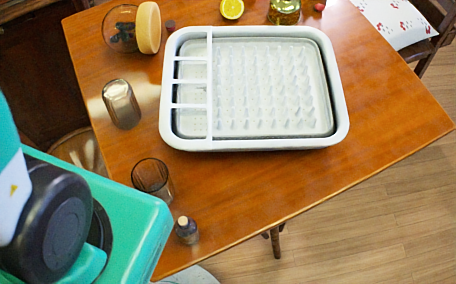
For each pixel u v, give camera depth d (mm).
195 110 789
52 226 312
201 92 809
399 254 1407
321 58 854
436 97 1759
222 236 708
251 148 714
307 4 998
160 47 924
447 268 1369
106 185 475
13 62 1134
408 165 1587
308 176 763
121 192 471
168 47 824
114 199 466
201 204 737
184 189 752
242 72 821
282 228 1320
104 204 463
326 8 992
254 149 750
